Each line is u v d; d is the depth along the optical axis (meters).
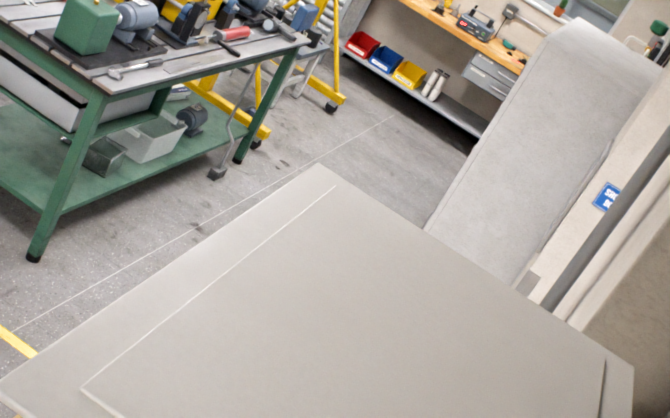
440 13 7.526
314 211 0.686
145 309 0.496
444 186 6.881
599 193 2.540
